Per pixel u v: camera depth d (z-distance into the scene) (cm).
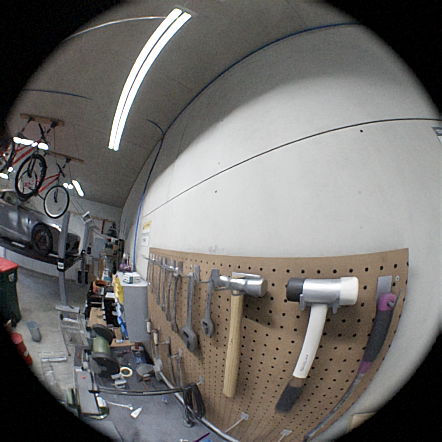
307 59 20.0
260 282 19.3
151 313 58.7
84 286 290.2
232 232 33.0
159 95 89.3
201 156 52.3
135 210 155.9
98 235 393.9
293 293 14.3
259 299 21.9
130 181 268.9
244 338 21.5
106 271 247.7
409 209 7.3
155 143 162.3
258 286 18.9
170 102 100.7
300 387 8.1
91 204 377.7
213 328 27.6
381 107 7.9
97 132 111.7
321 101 19.4
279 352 15.9
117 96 73.7
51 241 133.1
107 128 112.4
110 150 156.6
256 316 21.3
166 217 65.2
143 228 99.1
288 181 24.9
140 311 61.0
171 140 101.2
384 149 10.3
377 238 11.8
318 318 11.7
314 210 20.5
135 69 28.0
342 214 16.8
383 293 7.4
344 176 16.9
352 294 9.2
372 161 12.6
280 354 15.7
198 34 32.2
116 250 204.8
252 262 24.8
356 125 14.3
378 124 10.0
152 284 55.1
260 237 27.4
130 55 35.0
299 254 21.1
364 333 7.8
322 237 18.8
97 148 142.5
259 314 21.1
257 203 29.4
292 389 8.5
